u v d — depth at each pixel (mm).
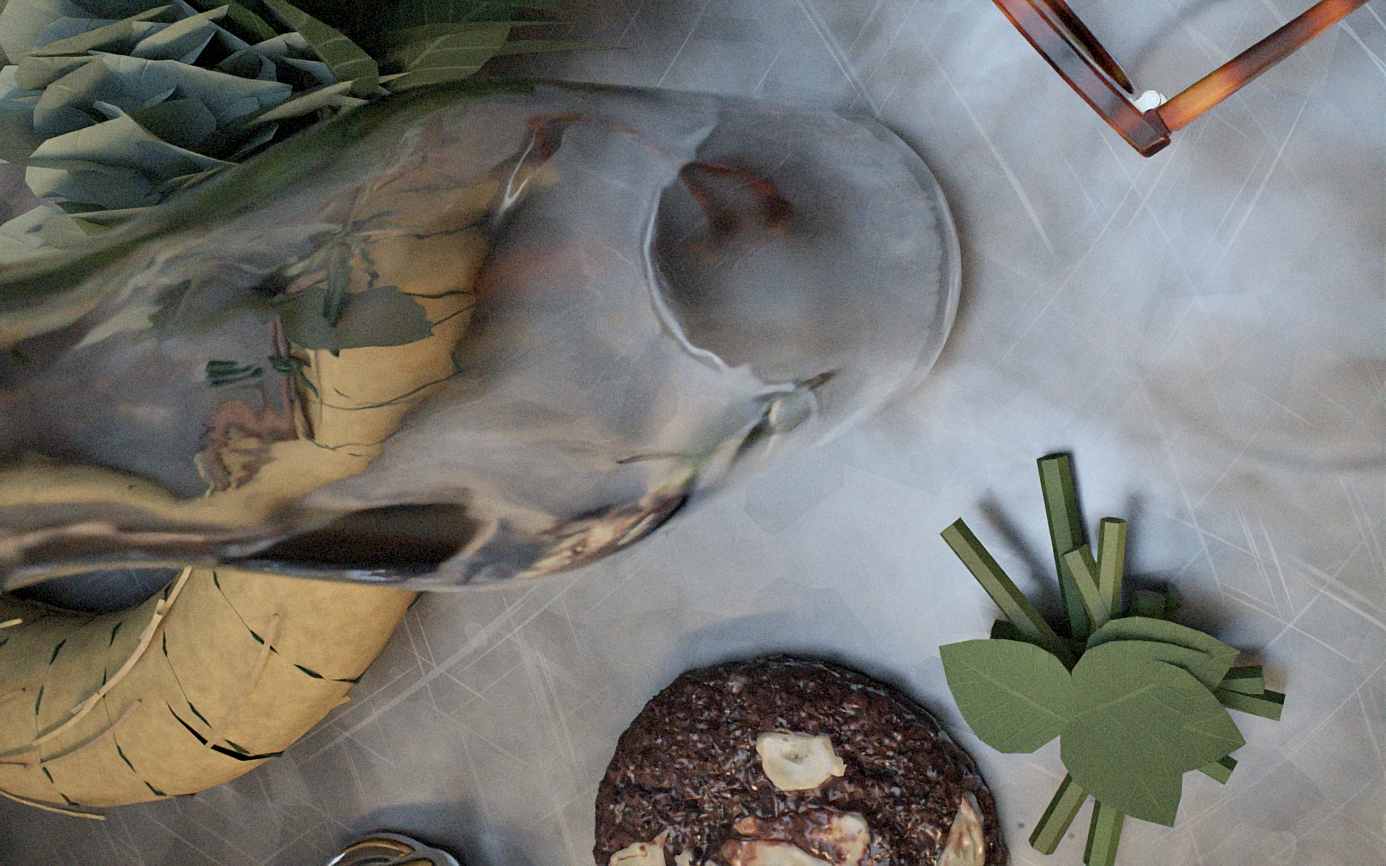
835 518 333
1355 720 287
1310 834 289
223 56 309
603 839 338
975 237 321
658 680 349
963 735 320
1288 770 292
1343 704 288
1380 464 287
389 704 379
